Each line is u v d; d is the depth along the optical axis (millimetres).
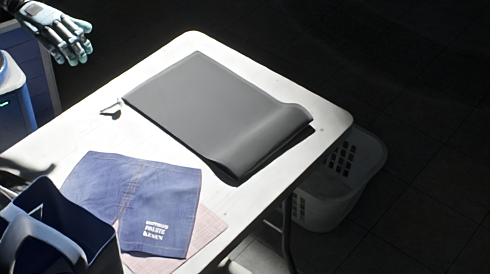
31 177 1621
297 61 3147
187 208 1561
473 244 2431
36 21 1620
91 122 1761
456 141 2803
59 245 1092
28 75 2320
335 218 2365
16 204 1269
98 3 3433
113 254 1225
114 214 1543
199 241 1501
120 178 1623
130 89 1858
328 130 1767
